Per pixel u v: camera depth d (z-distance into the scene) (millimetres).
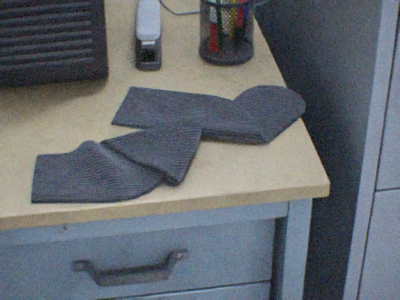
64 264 1065
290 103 1121
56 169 1007
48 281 1078
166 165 991
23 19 1086
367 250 1183
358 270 1204
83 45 1126
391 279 1227
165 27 1303
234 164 1020
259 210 1022
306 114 1350
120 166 997
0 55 1114
